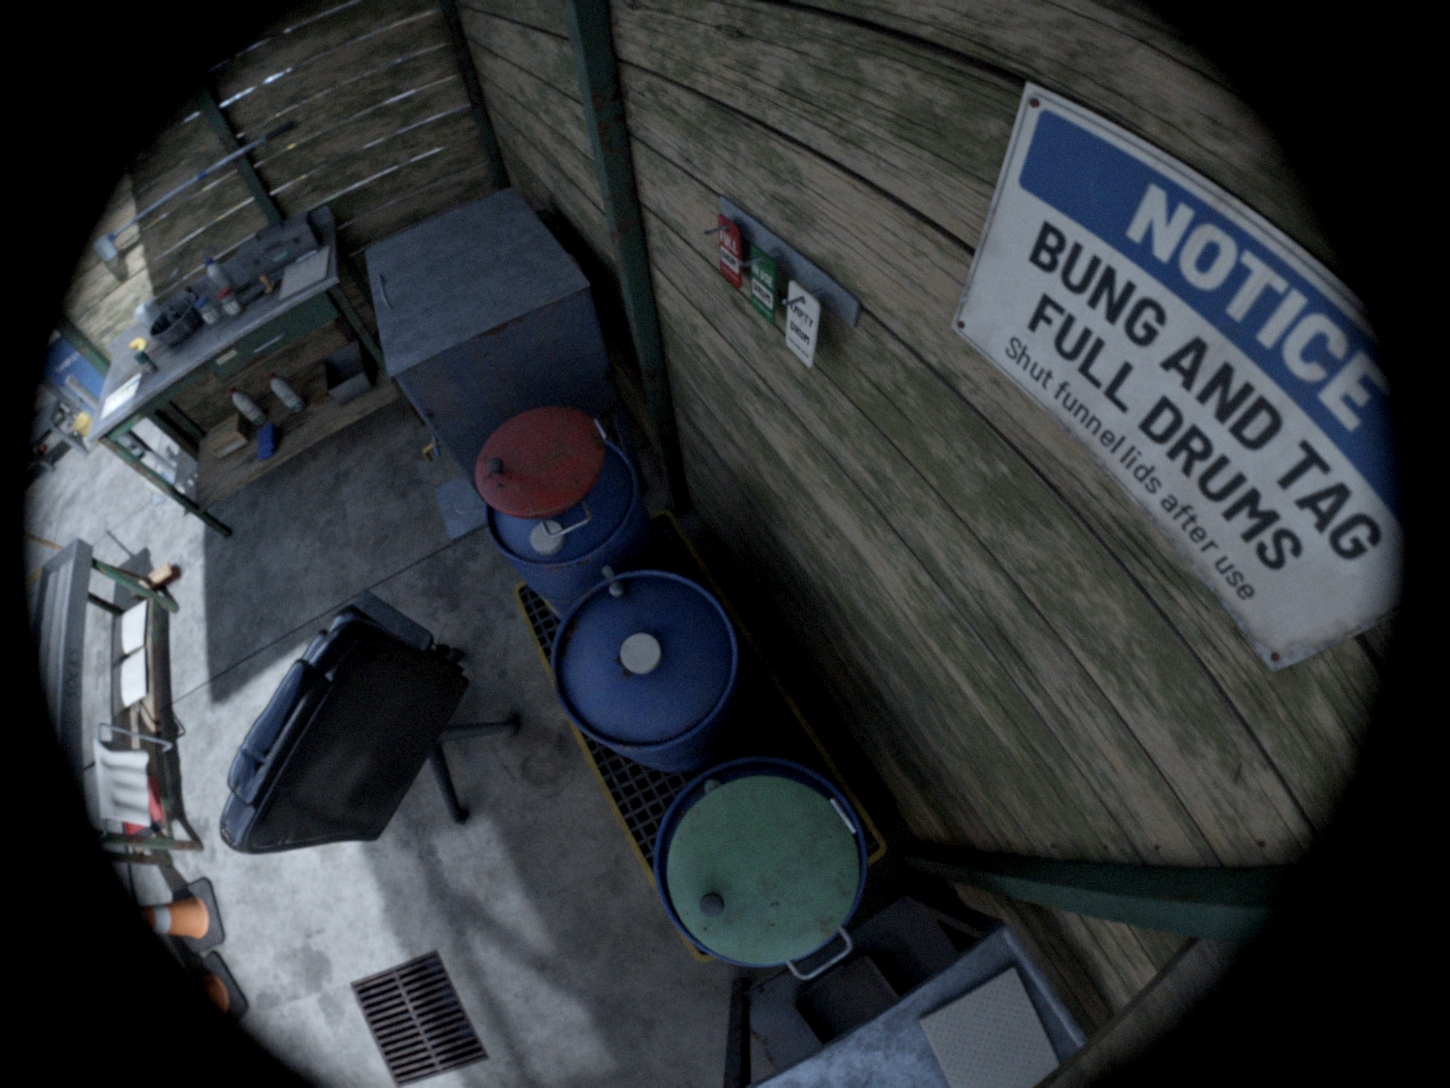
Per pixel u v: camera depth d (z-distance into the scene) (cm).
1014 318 41.7
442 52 171.8
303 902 144.0
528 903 147.8
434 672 117.3
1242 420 27.2
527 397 152.2
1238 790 37.1
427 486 229.1
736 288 88.3
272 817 72.5
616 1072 120.7
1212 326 26.4
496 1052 122.9
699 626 105.9
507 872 152.6
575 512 120.0
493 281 137.9
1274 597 29.0
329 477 236.0
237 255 167.9
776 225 67.2
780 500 120.4
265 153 162.2
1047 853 77.6
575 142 120.5
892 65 37.3
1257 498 28.1
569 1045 125.0
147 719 158.3
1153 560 39.6
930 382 57.0
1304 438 23.4
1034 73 27.8
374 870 151.5
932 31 32.1
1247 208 20.6
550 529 115.6
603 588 111.0
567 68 98.9
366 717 94.6
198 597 206.5
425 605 200.5
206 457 219.1
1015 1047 66.3
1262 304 22.6
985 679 74.7
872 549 89.9
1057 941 85.9
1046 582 54.2
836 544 103.0
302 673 77.2
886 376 63.7
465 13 150.8
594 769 150.7
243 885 144.8
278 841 76.3
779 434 102.0
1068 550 49.1
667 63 66.2
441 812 162.1
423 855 154.7
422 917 144.3
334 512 225.4
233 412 238.9
